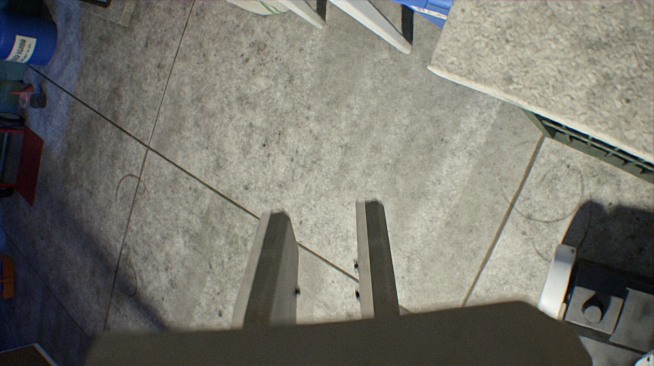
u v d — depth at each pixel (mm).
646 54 332
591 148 989
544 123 741
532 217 1149
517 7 384
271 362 82
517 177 1168
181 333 90
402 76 1323
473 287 1232
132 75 1945
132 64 1946
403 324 85
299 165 1505
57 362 2371
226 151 1663
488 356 76
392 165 1344
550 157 1124
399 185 1334
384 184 1357
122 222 1986
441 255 1273
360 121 1393
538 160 1140
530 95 381
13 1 2276
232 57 1646
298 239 1511
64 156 2247
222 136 1672
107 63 2046
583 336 925
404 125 1323
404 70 1320
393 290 110
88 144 2124
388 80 1345
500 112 1187
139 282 1935
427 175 1291
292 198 1520
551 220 1125
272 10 1462
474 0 403
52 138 2316
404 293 1329
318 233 1472
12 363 2234
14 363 2241
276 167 1551
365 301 106
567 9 362
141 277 1927
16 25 2090
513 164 1173
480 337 80
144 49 1904
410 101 1313
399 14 1324
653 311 841
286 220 147
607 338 884
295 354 83
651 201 1001
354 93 1402
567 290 985
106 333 92
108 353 88
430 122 1284
